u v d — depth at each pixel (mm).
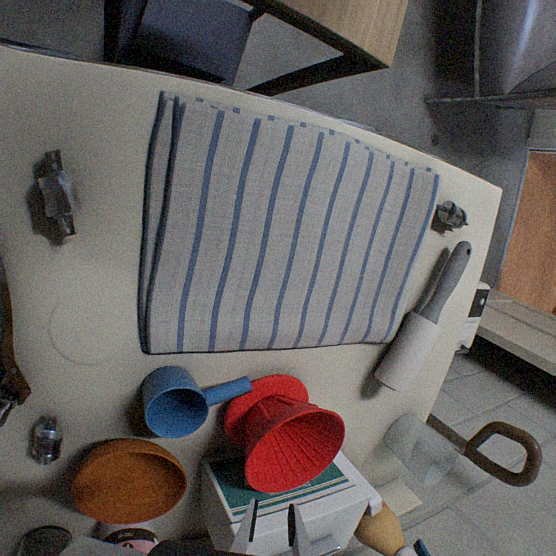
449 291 445
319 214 358
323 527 350
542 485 668
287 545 335
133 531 356
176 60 803
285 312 378
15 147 232
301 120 322
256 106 301
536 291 2576
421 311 458
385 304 438
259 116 304
